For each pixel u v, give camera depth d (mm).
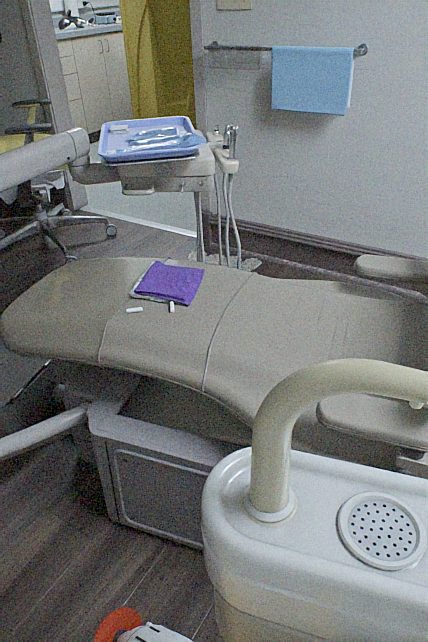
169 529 1241
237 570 458
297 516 477
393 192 2031
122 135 1353
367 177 2057
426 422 838
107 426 1174
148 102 4072
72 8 4387
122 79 4561
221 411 1207
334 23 1830
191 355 1070
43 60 2686
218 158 1295
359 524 465
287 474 450
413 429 826
